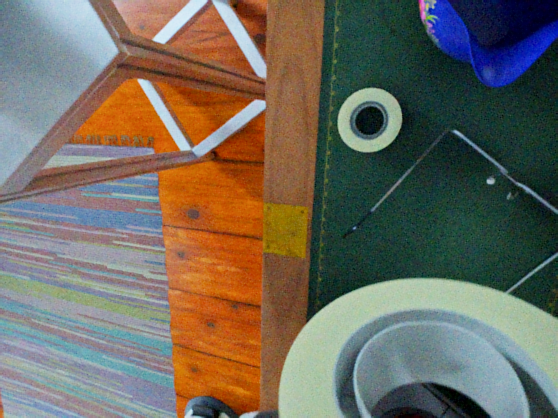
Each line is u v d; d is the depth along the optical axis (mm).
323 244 367
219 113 1186
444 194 314
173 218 1363
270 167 367
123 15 1219
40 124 447
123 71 420
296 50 328
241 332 1386
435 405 336
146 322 1550
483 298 71
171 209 1356
